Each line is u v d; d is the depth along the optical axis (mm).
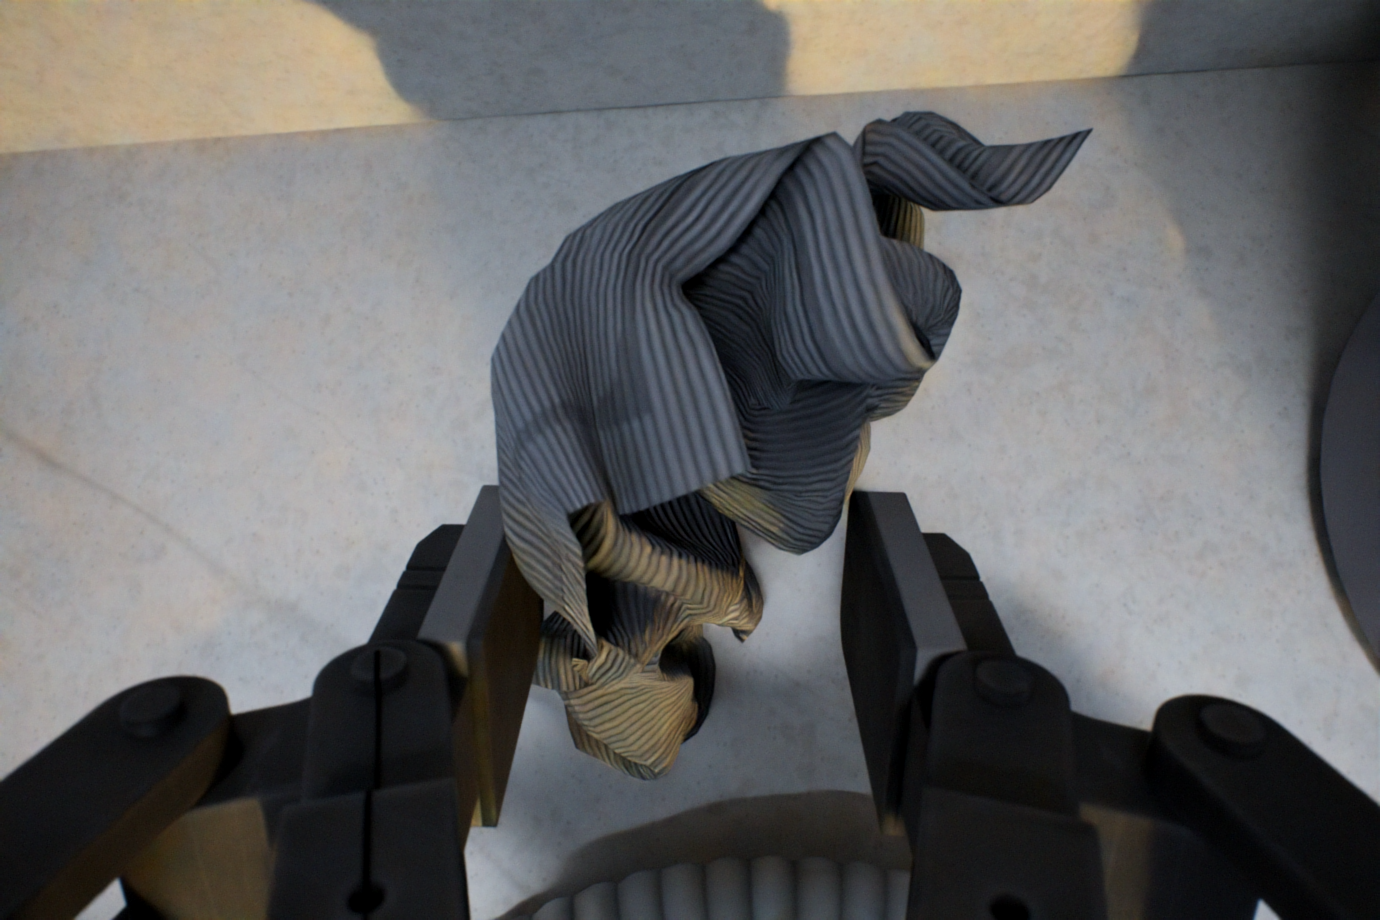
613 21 190
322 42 193
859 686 124
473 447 201
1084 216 205
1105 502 191
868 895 163
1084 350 198
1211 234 203
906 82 211
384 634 107
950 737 86
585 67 203
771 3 187
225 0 181
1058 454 194
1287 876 74
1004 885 65
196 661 194
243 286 213
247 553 199
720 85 210
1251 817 78
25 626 198
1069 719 88
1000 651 106
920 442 196
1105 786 88
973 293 203
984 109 212
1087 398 196
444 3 184
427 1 184
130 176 221
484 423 202
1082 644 185
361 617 194
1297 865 74
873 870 168
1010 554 190
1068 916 63
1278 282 199
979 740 86
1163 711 89
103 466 205
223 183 219
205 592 197
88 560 200
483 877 182
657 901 165
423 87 207
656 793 183
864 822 180
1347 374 181
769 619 190
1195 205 204
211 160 221
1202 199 205
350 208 216
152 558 200
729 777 183
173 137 220
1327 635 183
